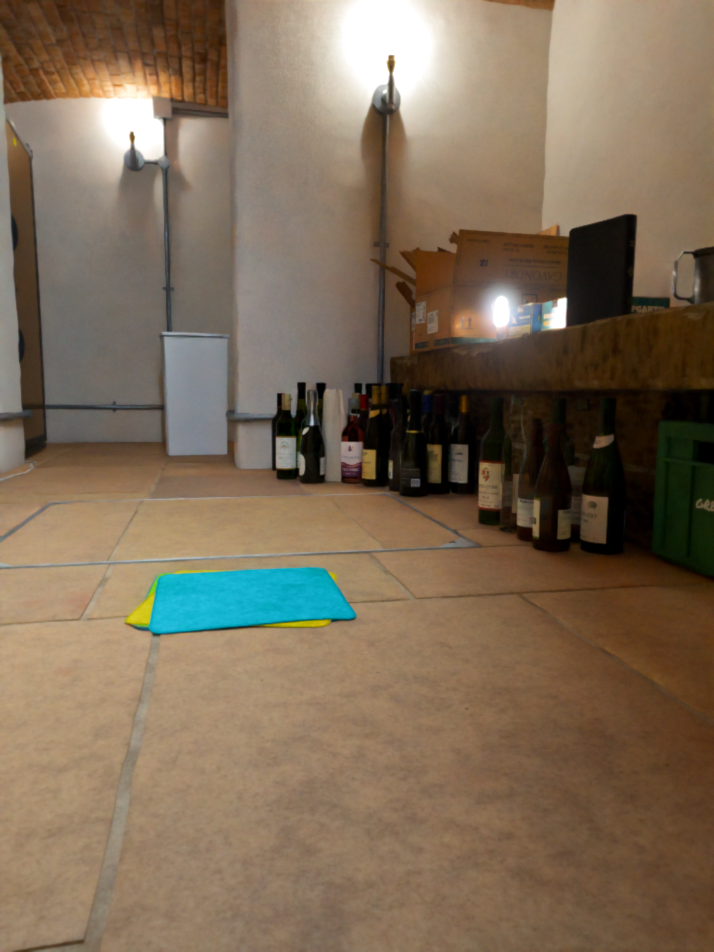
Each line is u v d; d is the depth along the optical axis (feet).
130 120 12.907
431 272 8.117
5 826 1.702
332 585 3.674
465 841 1.640
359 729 2.166
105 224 13.006
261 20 8.593
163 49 11.081
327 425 7.879
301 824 1.698
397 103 8.917
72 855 1.594
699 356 3.499
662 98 7.120
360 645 2.870
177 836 1.655
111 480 7.925
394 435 7.130
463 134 9.270
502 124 9.361
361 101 8.940
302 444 7.753
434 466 6.952
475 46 9.173
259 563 4.205
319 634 2.995
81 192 12.865
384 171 9.002
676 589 3.730
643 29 7.426
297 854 1.591
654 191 7.253
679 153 6.876
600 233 5.145
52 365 13.084
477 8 9.119
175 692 2.425
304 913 1.417
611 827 1.703
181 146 13.130
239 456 9.163
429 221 9.304
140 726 2.204
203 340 10.818
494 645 2.887
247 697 2.387
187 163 13.183
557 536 4.519
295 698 2.380
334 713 2.271
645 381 3.938
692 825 1.719
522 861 1.576
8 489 7.188
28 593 3.577
